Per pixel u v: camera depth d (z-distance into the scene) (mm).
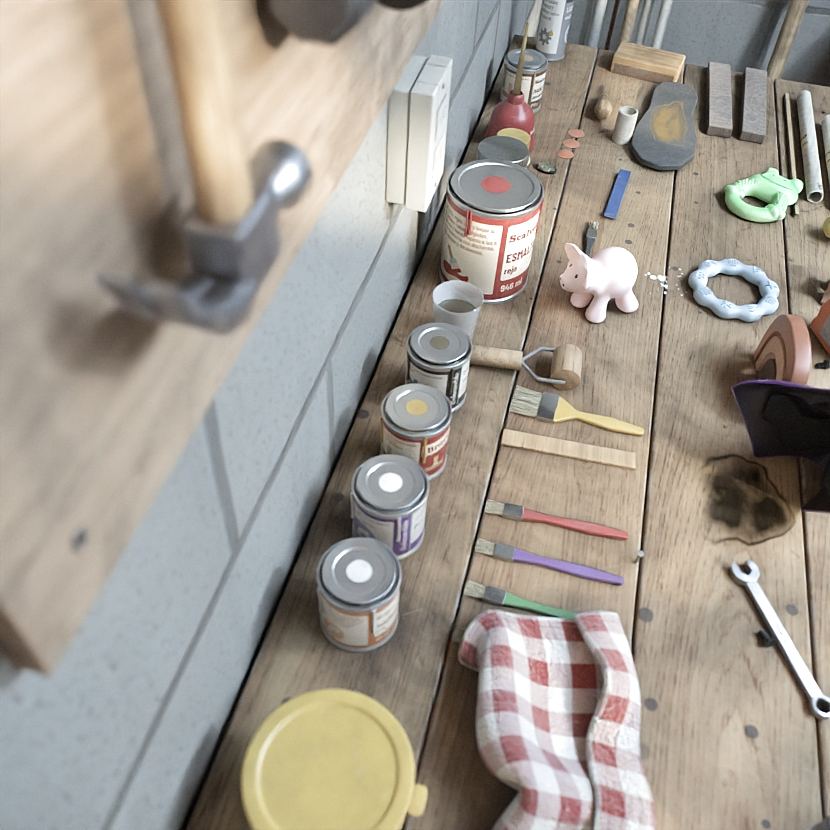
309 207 504
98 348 301
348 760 550
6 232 237
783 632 702
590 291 927
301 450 684
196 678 550
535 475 808
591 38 1791
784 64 1768
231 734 627
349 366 789
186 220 305
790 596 734
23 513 277
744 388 800
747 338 957
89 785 421
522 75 1222
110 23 264
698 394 893
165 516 440
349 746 556
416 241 991
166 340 353
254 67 379
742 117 1272
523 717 611
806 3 1694
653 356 929
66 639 326
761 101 1306
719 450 842
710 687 673
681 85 1333
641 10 1844
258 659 668
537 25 1896
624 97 1323
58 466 292
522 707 619
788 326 845
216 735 627
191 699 550
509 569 736
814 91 1373
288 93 428
